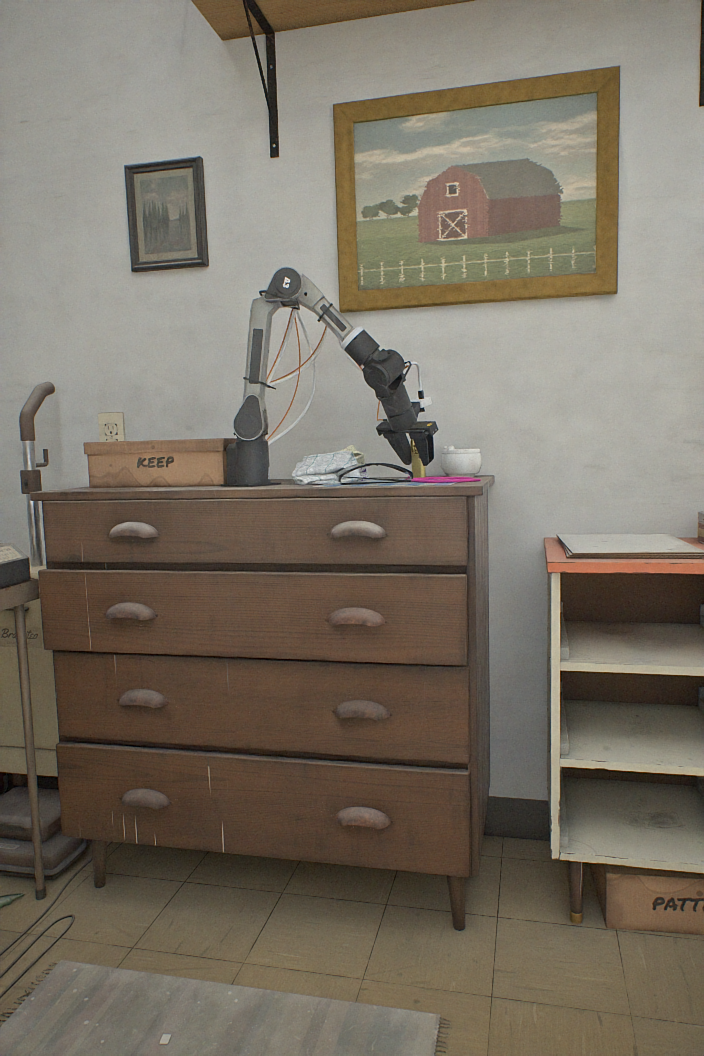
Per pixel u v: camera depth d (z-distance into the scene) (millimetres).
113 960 1440
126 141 1874
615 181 1613
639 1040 1214
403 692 1412
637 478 1693
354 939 1482
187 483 1613
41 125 1920
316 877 1699
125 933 1520
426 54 1693
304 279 1497
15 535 2073
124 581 1484
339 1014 1280
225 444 1594
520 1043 1214
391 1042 1217
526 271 1684
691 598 1687
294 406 1854
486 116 1663
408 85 1709
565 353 1698
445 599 1344
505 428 1746
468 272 1712
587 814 1612
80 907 1611
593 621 1739
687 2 1567
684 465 1668
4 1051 1220
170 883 1691
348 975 1381
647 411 1673
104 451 1636
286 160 1790
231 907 1596
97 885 1679
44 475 2031
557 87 1619
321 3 1651
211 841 1522
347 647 1395
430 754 1414
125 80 1857
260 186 1811
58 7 1875
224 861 1776
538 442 1733
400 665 1408
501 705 1821
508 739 1827
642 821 1576
